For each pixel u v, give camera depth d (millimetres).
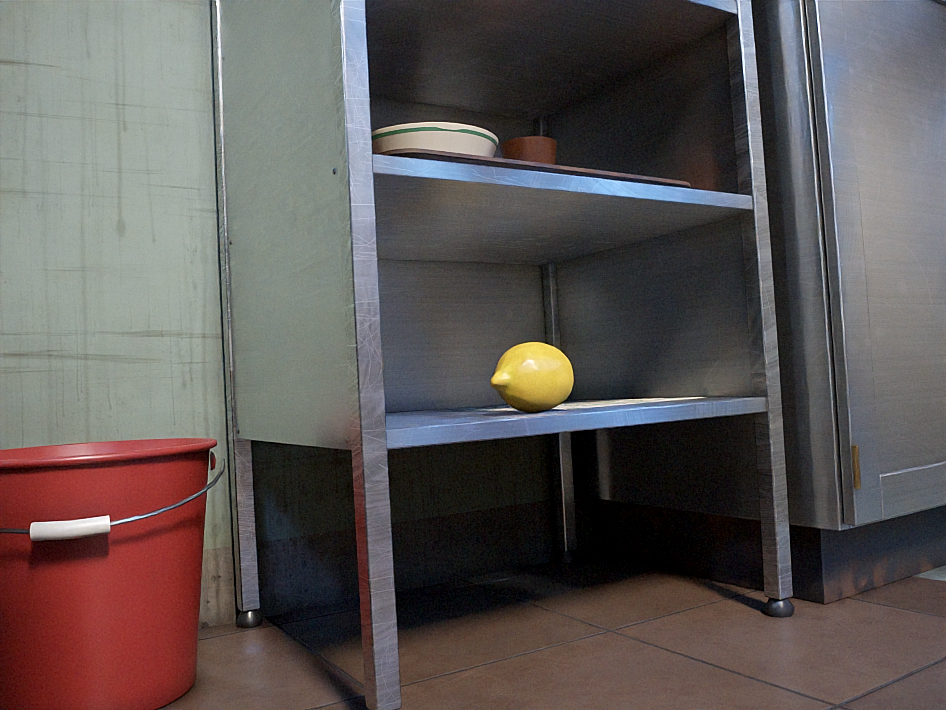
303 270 811
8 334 947
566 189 824
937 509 1132
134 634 745
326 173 750
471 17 952
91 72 1010
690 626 942
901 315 1007
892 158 1018
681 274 1090
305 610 1109
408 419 896
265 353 926
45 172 977
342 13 703
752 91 977
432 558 1222
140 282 1029
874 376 969
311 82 777
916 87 1059
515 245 1133
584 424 819
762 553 973
